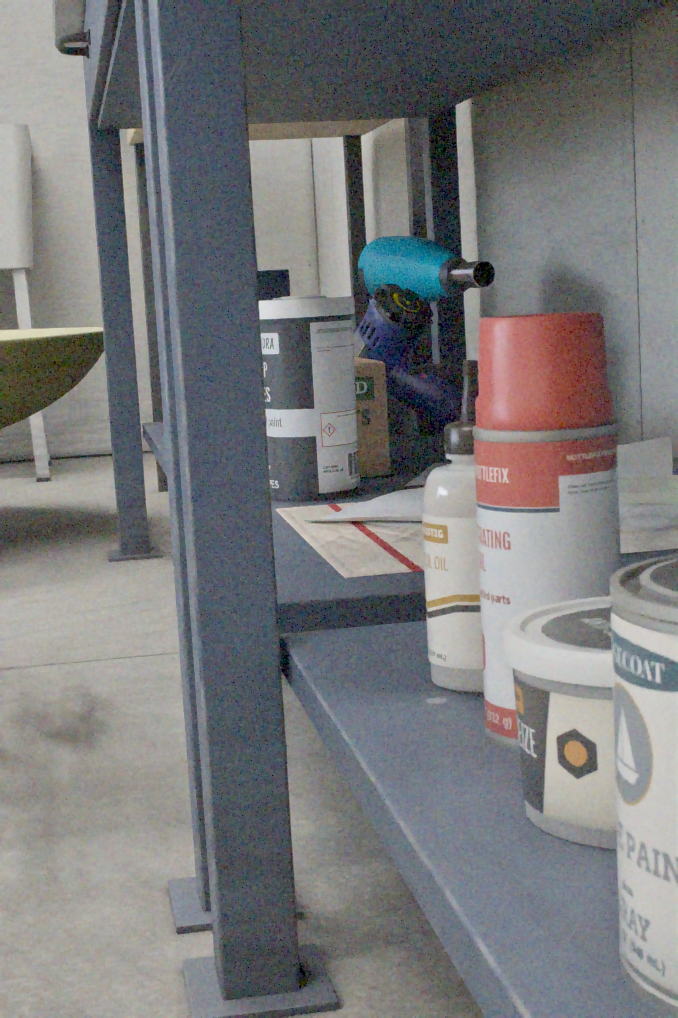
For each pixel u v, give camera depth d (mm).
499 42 1826
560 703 595
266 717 952
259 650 946
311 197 4387
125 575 2499
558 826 609
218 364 919
